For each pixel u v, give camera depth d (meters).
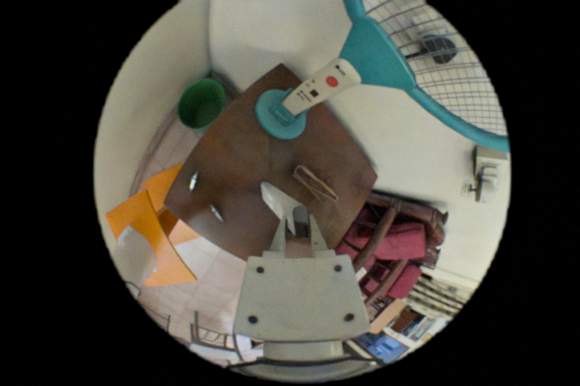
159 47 0.149
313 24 0.189
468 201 0.227
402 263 0.729
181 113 0.485
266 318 0.057
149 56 0.137
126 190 0.366
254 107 0.299
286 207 0.181
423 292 0.999
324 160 0.387
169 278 0.259
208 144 0.264
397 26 0.104
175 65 0.306
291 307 0.068
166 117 0.527
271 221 0.340
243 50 0.363
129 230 0.185
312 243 0.153
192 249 0.722
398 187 0.512
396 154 0.384
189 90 0.471
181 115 0.483
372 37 0.072
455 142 0.185
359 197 0.458
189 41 0.259
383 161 0.460
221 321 0.774
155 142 0.540
